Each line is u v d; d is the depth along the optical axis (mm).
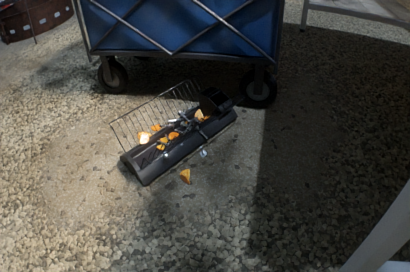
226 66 1514
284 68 1486
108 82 1301
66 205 846
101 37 1098
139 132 1114
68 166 980
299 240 747
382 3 2819
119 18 1004
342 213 797
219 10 927
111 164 985
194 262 710
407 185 313
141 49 1103
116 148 1047
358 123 1127
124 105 1268
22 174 950
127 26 1019
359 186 875
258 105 1193
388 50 1732
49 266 687
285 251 721
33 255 705
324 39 1812
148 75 1465
